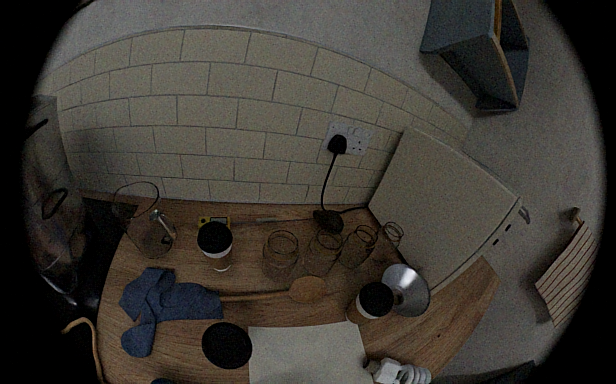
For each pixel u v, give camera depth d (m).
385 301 0.223
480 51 0.241
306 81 0.349
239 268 0.315
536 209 0.286
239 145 0.391
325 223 0.436
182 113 0.300
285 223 0.466
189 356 0.130
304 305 0.284
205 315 0.206
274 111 0.370
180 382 0.079
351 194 0.604
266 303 0.269
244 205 0.480
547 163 0.237
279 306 0.270
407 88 0.418
